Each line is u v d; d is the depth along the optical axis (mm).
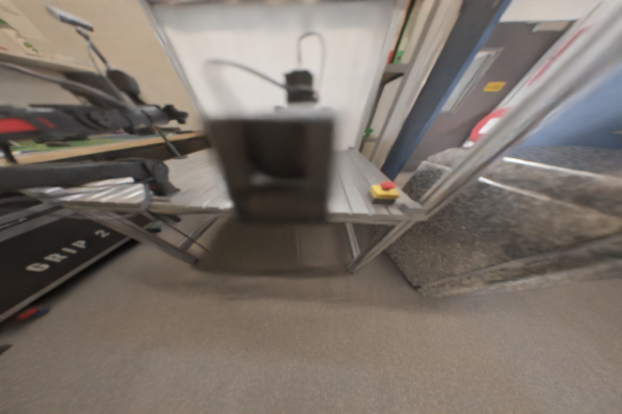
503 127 221
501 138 217
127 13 999
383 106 1320
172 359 603
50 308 754
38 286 700
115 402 511
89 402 511
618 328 712
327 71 800
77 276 904
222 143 80
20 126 209
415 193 747
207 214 457
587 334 690
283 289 852
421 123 1154
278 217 110
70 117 249
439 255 666
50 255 725
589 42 153
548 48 1442
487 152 234
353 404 514
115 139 1016
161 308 761
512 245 438
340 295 827
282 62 789
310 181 94
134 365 587
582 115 1042
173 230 1272
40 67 957
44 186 232
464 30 855
